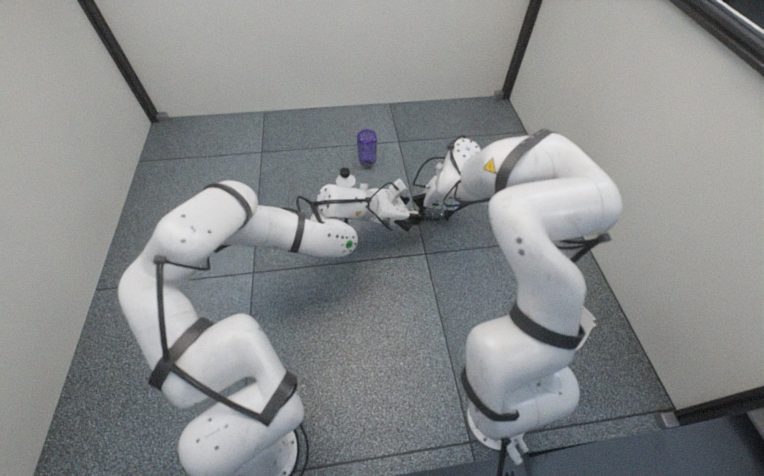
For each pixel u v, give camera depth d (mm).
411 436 798
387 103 1459
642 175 870
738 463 1573
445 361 891
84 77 1016
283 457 723
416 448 785
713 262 721
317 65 1295
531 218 460
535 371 502
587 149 1054
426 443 791
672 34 757
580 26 1030
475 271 1035
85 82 1018
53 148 880
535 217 464
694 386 791
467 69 1391
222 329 557
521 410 546
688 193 758
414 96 1454
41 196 831
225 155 1270
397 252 1064
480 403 532
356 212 882
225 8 1110
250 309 953
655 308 872
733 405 687
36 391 767
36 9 872
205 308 951
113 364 866
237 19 1139
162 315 492
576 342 504
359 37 1237
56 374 821
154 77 1248
